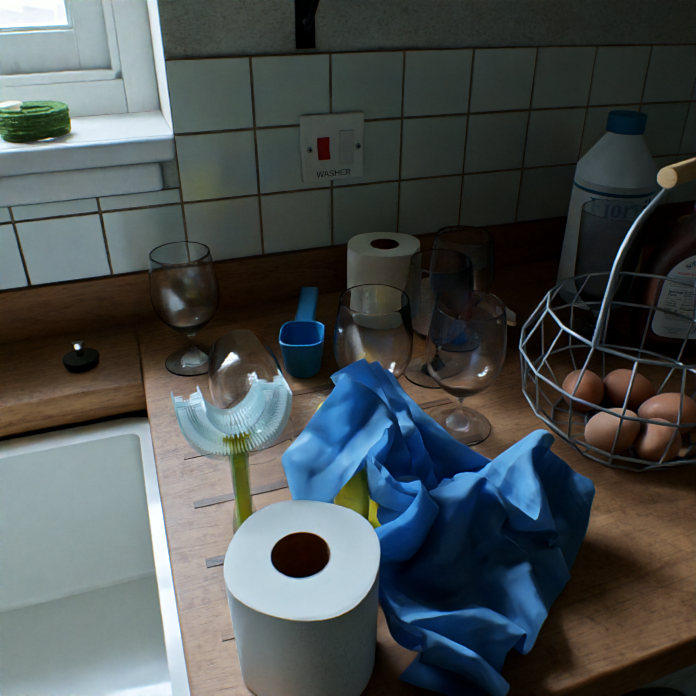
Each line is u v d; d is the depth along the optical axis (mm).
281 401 450
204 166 803
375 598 394
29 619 773
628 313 894
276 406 457
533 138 940
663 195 517
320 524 417
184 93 754
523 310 900
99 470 740
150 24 839
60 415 729
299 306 804
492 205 973
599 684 436
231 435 456
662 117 999
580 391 664
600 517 561
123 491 765
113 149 751
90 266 815
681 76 974
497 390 730
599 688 439
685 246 722
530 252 1031
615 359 788
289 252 897
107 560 806
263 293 907
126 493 767
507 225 994
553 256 1051
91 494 752
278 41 768
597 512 566
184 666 484
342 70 802
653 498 580
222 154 803
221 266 867
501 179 956
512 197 978
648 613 475
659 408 638
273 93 788
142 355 794
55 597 800
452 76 854
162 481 600
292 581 377
